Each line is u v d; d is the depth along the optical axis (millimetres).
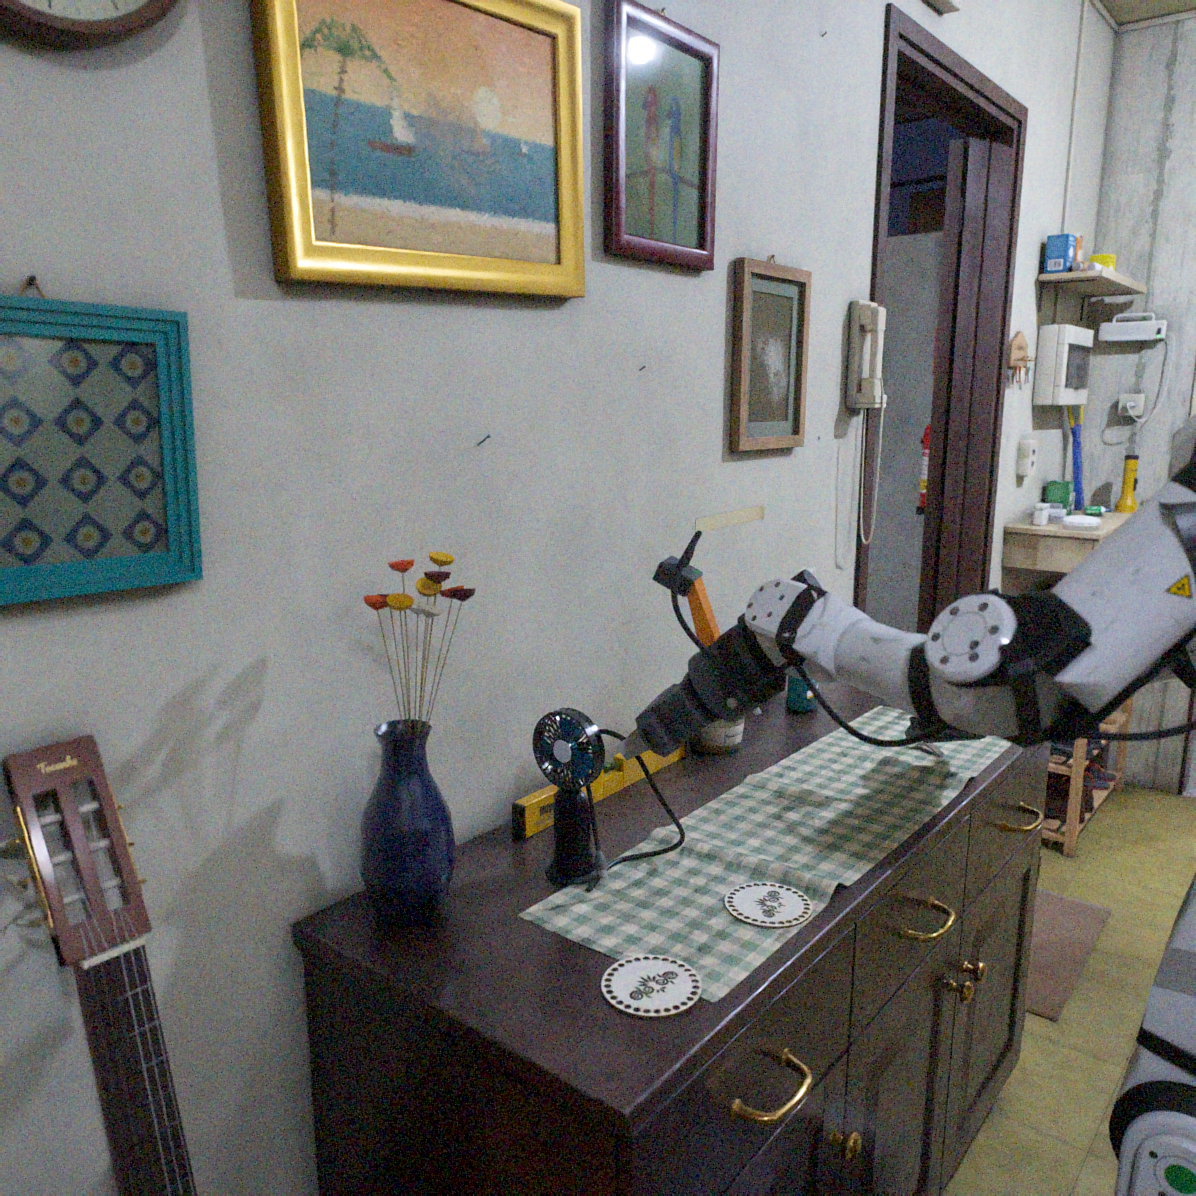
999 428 2780
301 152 964
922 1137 1489
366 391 1086
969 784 1487
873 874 1205
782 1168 1072
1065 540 2869
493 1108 931
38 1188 912
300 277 975
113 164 849
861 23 1866
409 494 1152
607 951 1034
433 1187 1017
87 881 839
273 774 1055
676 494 1583
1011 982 1789
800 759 1586
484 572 1265
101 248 850
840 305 1946
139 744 934
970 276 2728
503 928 1081
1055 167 2912
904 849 1272
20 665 842
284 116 940
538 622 1360
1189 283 3206
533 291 1233
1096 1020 2201
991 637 755
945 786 1476
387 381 1106
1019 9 2512
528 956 1027
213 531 965
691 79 1457
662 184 1436
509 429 1268
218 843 1014
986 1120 1895
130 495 886
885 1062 1305
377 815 1054
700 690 1045
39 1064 898
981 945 1599
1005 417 2845
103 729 905
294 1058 1126
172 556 918
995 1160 1795
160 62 869
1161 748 3473
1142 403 3321
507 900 1141
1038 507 2950
